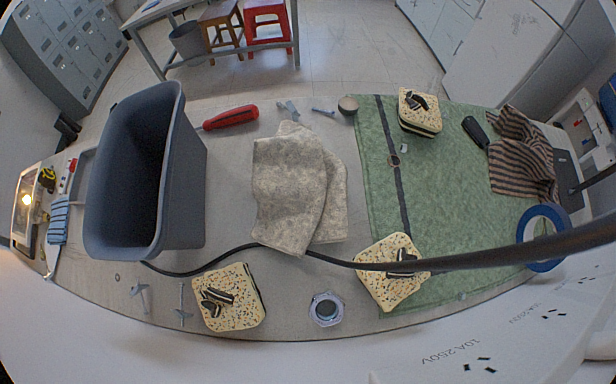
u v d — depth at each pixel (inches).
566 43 12.12
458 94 48.68
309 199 10.23
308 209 10.33
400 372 3.55
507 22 22.78
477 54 36.43
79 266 9.96
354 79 56.44
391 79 56.97
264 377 5.70
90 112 56.44
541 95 27.68
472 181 12.25
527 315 3.63
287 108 13.22
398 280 8.87
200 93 55.40
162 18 79.79
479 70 37.68
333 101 14.33
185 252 10.93
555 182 9.95
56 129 41.22
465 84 44.60
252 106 12.76
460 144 13.19
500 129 13.37
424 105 11.87
